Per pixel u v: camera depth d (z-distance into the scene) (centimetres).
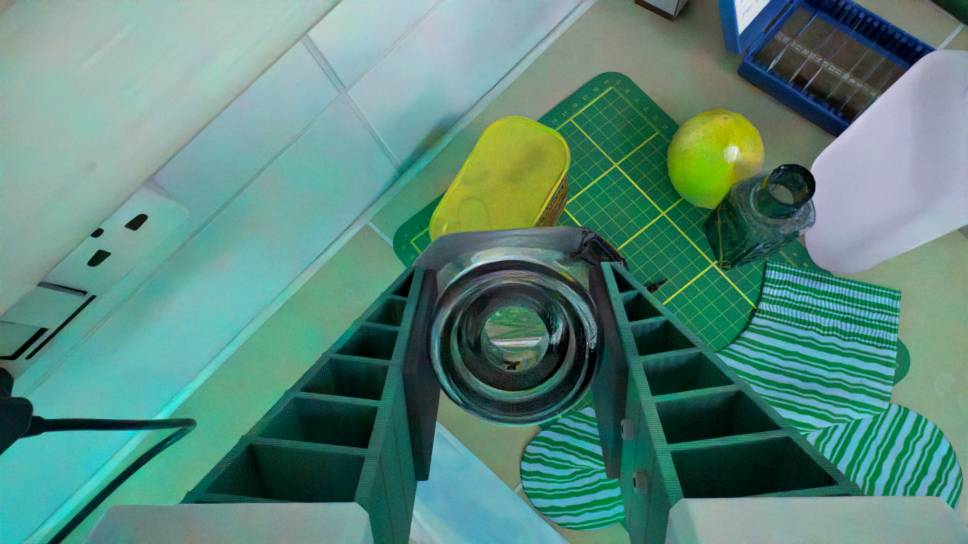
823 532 6.2
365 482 7.4
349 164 43.3
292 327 48.6
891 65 47.7
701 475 8.0
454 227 40.3
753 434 7.9
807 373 43.5
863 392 42.5
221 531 6.4
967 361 43.3
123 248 27.8
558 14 50.5
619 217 47.6
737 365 44.3
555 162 40.5
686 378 9.7
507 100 50.8
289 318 48.8
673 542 6.5
